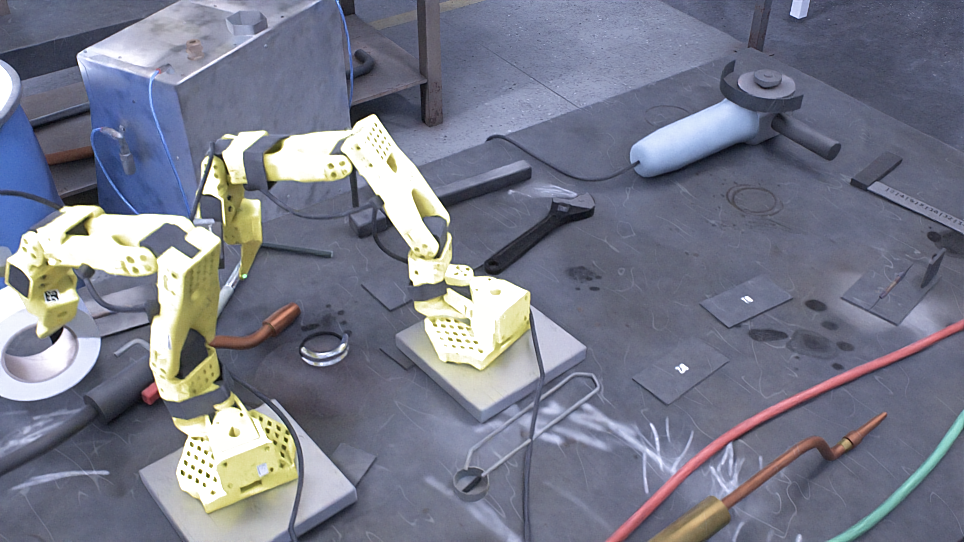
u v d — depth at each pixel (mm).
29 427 954
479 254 1171
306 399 984
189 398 842
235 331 1064
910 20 3702
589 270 1146
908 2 3836
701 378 1001
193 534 828
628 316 1082
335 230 1210
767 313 1085
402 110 3155
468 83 3300
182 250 749
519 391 967
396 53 3098
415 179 949
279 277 1138
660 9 3776
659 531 857
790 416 963
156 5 2363
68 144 2670
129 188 1793
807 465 914
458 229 1211
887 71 3369
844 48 3510
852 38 3576
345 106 2009
